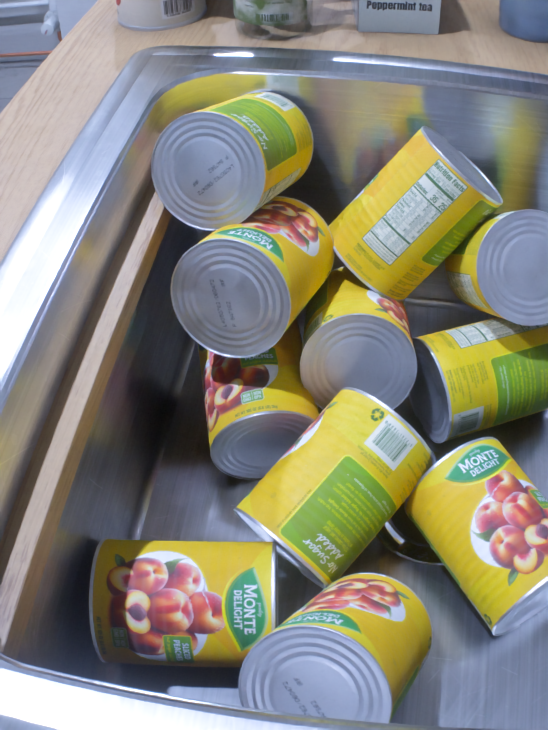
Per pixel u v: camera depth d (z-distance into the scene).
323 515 0.433
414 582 0.483
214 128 0.449
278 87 0.528
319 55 0.532
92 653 0.438
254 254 0.443
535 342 0.520
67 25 2.194
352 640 0.332
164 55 0.541
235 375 0.507
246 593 0.402
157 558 0.417
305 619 0.352
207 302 0.466
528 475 0.534
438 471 0.459
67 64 0.546
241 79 0.527
